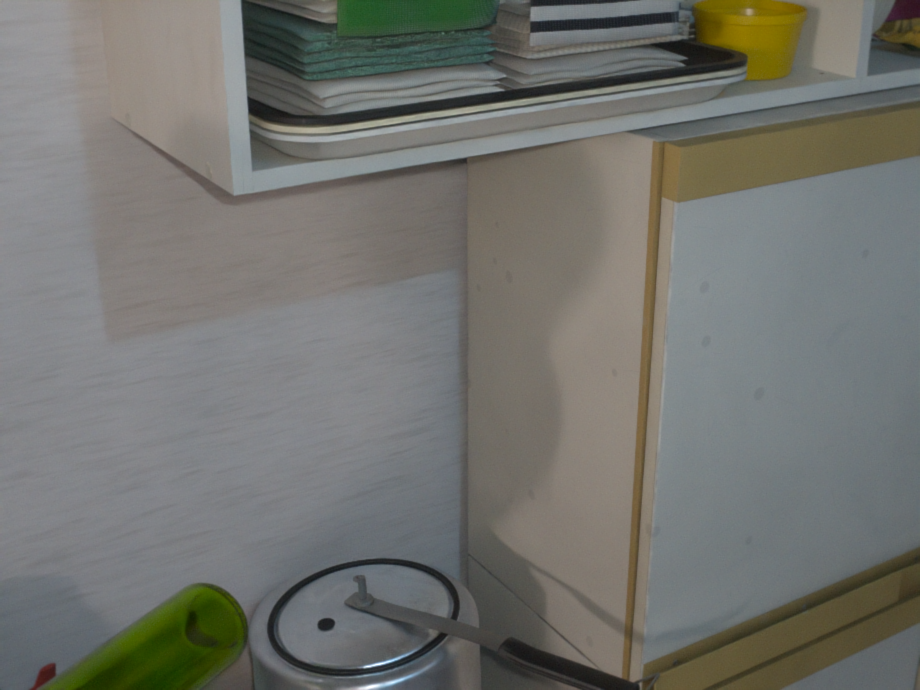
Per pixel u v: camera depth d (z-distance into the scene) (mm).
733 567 1221
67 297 1127
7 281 1093
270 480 1309
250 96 1008
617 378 1133
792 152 1068
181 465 1247
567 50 1003
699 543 1181
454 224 1322
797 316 1145
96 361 1163
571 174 1128
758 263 1094
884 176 1144
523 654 1128
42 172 1078
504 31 1009
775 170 1064
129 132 1106
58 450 1172
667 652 1211
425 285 1329
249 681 1384
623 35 1017
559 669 1108
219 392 1242
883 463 1295
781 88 1118
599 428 1175
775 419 1178
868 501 1304
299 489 1332
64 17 1043
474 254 1304
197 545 1289
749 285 1097
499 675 1459
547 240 1183
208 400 1239
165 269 1168
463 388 1403
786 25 1126
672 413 1101
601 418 1169
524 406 1283
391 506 1406
